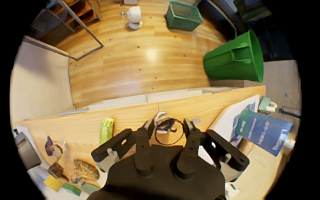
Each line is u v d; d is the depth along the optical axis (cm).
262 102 28.0
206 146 7.3
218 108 20.1
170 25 82.0
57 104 54.3
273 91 58.7
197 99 18.0
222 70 76.5
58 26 44.6
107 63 84.4
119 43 82.1
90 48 74.8
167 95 67.6
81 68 77.5
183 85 106.7
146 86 98.5
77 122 13.8
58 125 12.5
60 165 13.6
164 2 75.7
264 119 10.0
